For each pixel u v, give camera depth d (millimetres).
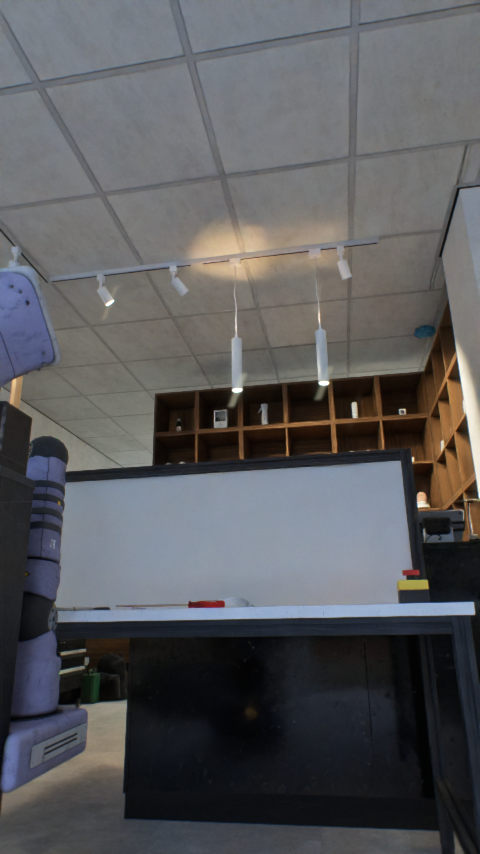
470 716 1183
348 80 2151
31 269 1222
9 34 1956
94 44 1997
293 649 2220
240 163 2538
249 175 2606
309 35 1980
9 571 911
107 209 2805
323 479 2255
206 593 2204
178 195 2722
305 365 4608
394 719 2085
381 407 4149
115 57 2046
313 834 1952
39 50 2015
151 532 2325
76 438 6296
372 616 1273
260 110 2270
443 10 1906
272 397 4583
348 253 3183
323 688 2158
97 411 5539
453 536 2471
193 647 2286
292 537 2207
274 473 2302
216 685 2226
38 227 2925
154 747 2193
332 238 3056
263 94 2201
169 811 2120
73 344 4178
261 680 2204
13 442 975
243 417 4338
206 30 1958
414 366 4664
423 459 4315
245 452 4313
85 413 5585
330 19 1929
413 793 2002
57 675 1073
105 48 2012
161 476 2394
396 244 3115
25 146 2423
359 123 2341
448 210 2856
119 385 4930
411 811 1991
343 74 2127
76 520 2407
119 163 2524
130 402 5323
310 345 4270
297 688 2173
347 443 4456
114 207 2794
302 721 2134
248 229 2972
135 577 2279
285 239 3057
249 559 2213
